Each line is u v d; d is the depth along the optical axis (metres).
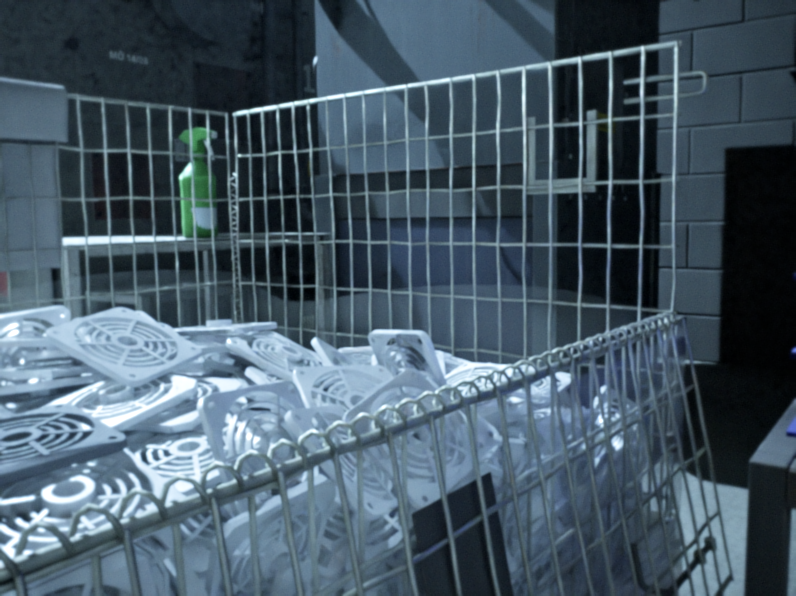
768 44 2.883
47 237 1.326
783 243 2.921
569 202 2.007
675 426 0.941
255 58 3.100
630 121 2.389
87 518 0.407
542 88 1.940
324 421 0.592
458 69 2.088
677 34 3.089
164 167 2.765
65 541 0.327
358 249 2.401
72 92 2.457
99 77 2.524
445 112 2.128
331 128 2.397
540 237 1.972
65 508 0.407
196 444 0.572
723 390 2.642
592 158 1.117
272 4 3.057
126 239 1.719
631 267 2.467
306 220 3.401
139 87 2.652
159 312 1.502
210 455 0.553
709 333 3.127
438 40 2.119
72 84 2.455
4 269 1.266
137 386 0.639
